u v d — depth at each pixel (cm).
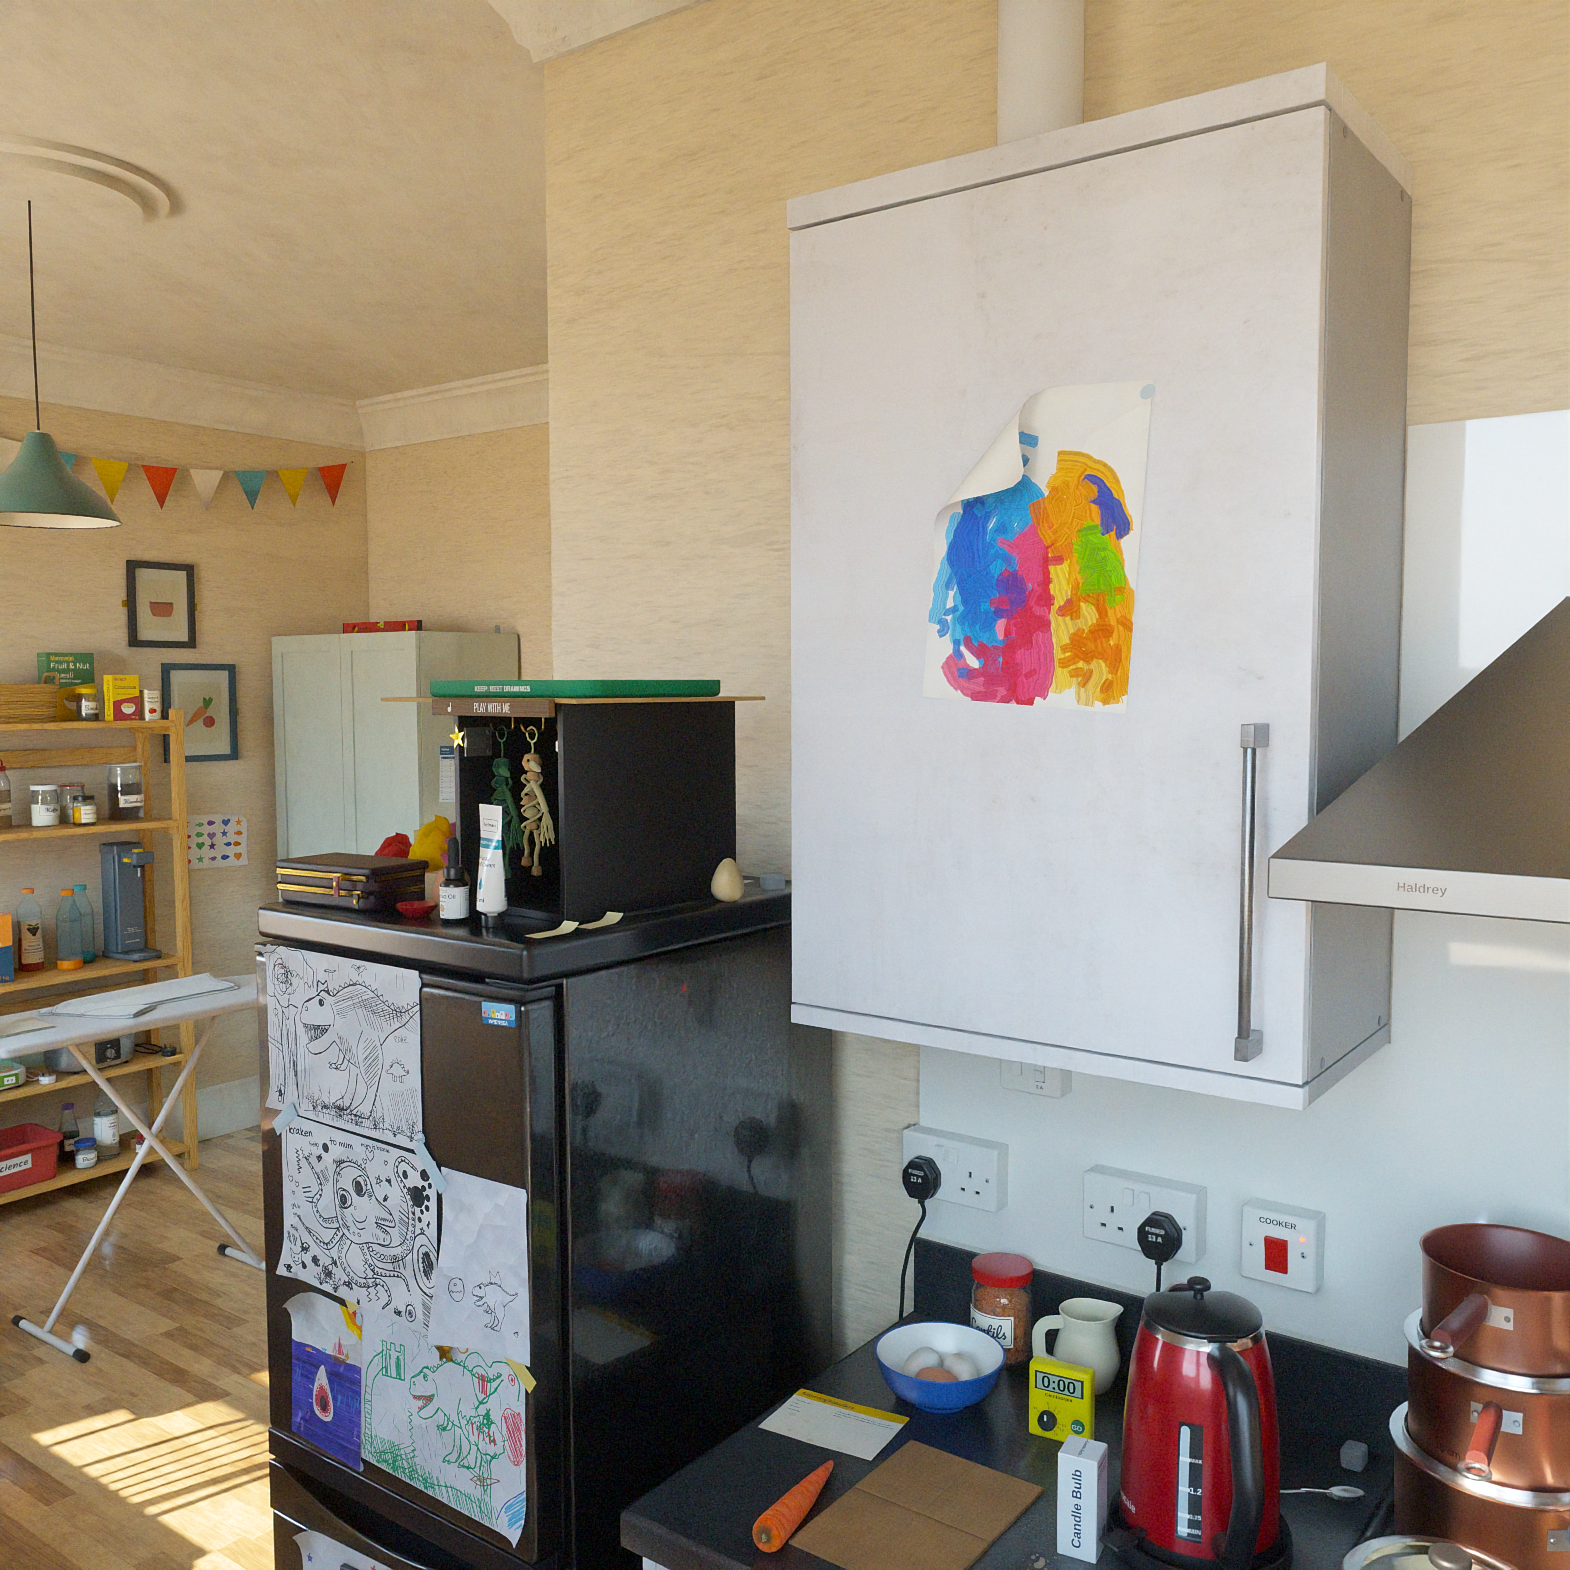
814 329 160.7
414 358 506.3
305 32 253.1
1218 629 135.1
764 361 204.7
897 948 159.0
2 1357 376.2
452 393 551.2
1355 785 119.1
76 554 508.3
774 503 205.2
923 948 156.9
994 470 142.2
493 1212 155.3
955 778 153.2
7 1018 385.2
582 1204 159.2
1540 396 146.0
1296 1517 148.1
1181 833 138.5
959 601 151.4
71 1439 335.2
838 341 158.9
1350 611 139.2
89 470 510.8
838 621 161.1
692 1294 175.6
